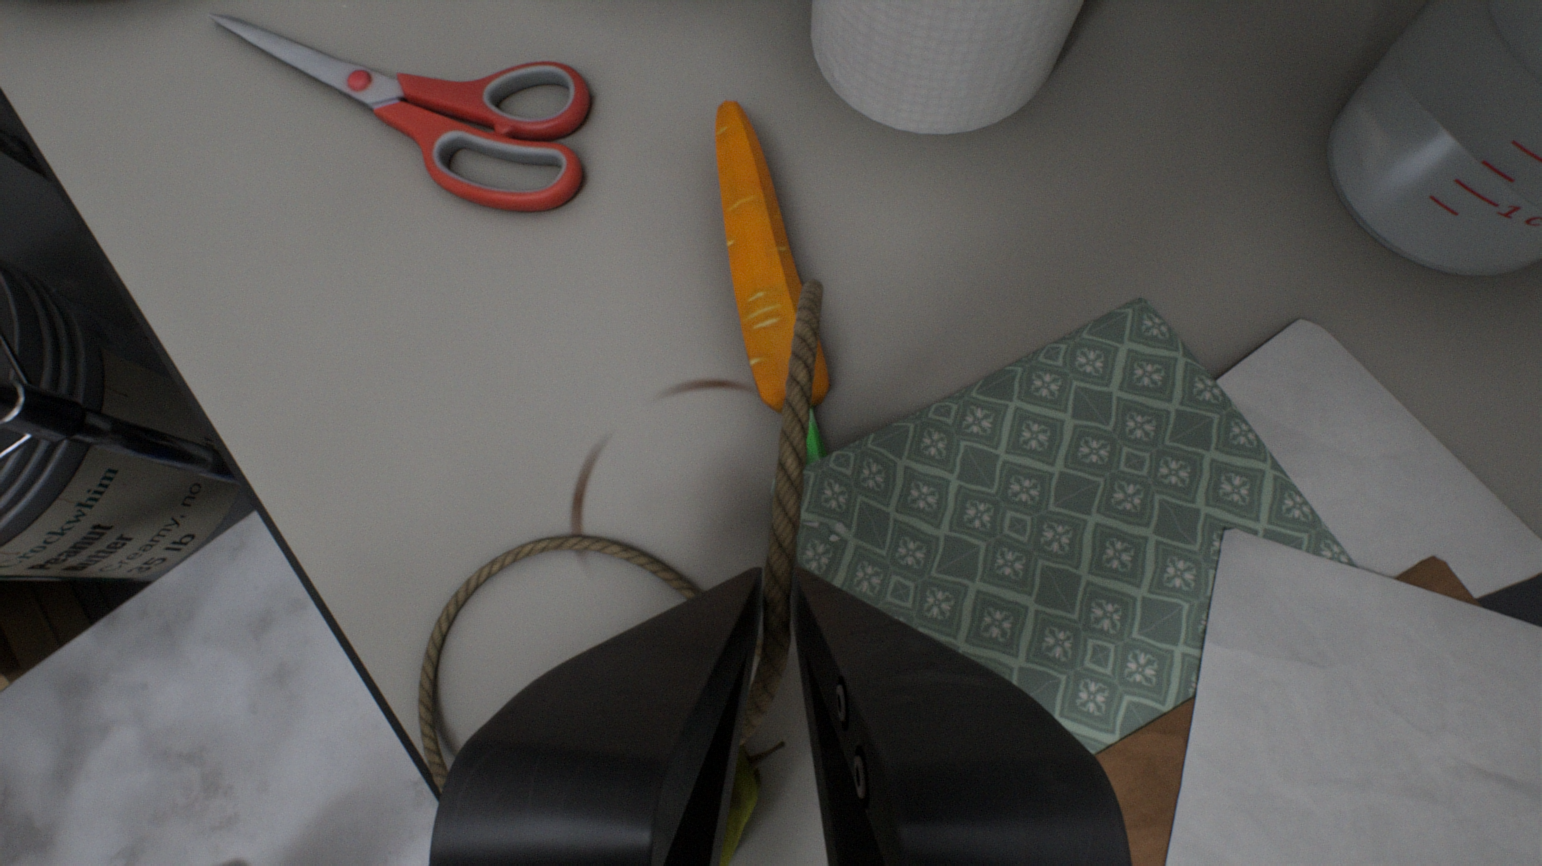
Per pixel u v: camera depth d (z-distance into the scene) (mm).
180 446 607
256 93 364
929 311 316
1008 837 64
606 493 301
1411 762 252
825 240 327
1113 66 345
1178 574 276
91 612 1063
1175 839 249
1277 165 327
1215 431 289
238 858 356
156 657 385
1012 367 306
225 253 340
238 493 886
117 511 737
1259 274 313
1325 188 323
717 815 102
